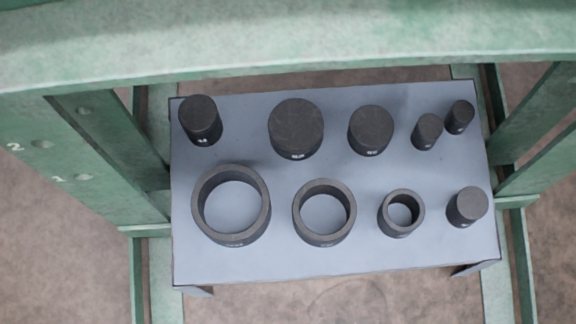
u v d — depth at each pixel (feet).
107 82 0.933
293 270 2.887
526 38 0.935
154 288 3.486
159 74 0.926
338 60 0.928
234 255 2.910
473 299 3.468
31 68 0.930
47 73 0.927
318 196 2.987
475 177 3.003
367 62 0.940
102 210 2.722
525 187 2.915
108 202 2.582
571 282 3.478
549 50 0.929
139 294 3.388
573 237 3.558
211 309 3.476
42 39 0.945
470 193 2.753
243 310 3.473
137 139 2.617
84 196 2.457
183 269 2.892
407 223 2.943
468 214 2.725
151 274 3.509
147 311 3.473
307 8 0.951
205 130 2.848
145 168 3.042
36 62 0.933
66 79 0.923
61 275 3.533
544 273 3.499
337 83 3.863
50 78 0.924
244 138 3.075
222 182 2.991
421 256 2.896
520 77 3.869
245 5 0.954
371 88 3.144
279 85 3.864
